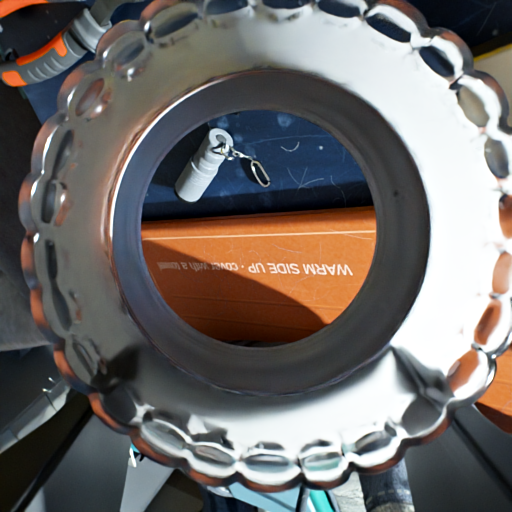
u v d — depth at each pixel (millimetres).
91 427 82
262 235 361
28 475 68
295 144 322
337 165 314
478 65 217
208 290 435
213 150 336
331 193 328
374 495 207
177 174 399
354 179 312
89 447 81
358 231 312
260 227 358
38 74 385
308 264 352
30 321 870
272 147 333
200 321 469
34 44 408
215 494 389
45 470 69
